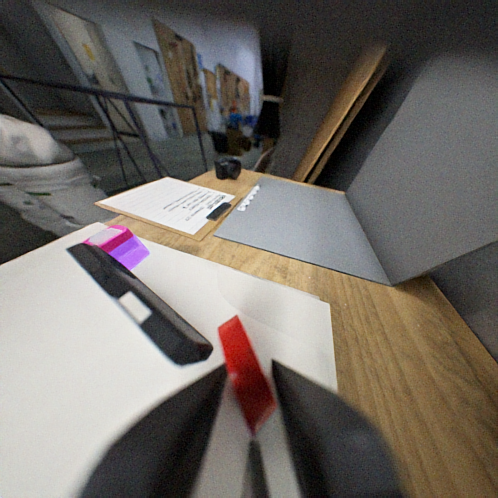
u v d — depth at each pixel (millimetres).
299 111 1213
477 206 160
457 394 149
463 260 237
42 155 620
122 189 1830
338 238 321
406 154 285
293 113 1234
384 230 288
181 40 4009
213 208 349
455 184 187
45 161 633
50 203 722
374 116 726
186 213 320
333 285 231
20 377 104
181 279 176
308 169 663
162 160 2928
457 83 222
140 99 783
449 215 184
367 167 422
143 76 3415
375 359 163
